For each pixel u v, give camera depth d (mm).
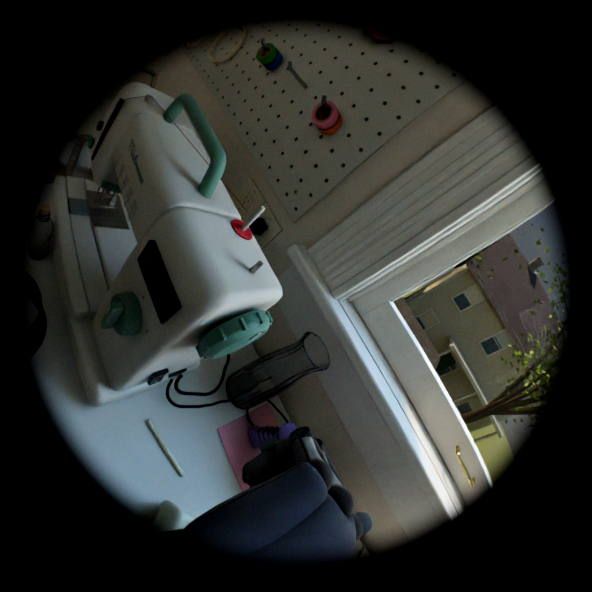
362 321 525
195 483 330
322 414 531
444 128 365
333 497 103
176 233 200
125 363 249
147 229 223
